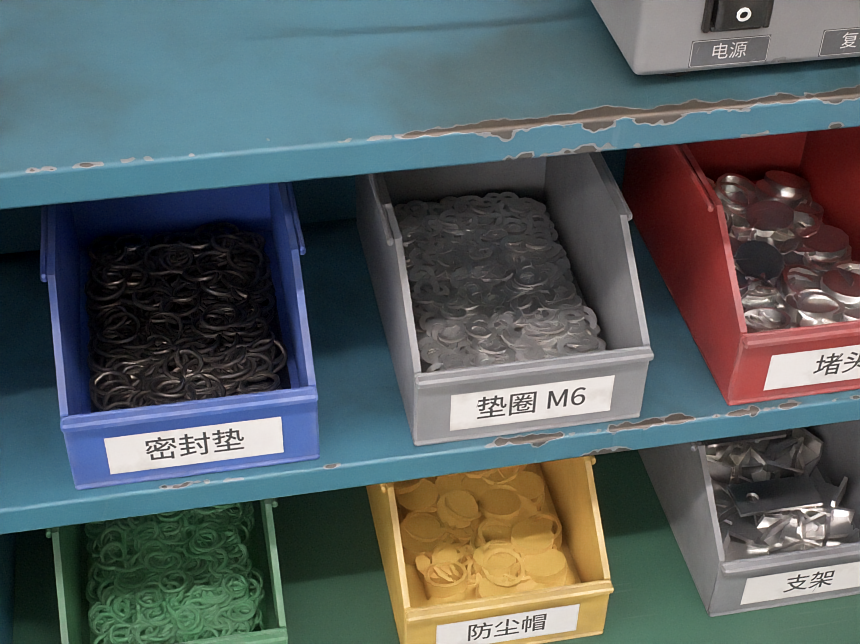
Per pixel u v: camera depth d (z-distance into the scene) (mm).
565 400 584
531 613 661
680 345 639
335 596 700
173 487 566
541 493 730
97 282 634
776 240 677
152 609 666
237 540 700
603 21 526
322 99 493
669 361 630
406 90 499
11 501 558
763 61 503
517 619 662
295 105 490
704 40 492
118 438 547
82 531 724
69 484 566
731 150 717
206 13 539
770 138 717
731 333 594
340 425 595
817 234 678
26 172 456
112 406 573
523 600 649
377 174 607
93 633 672
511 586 684
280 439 566
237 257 651
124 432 547
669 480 731
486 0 552
